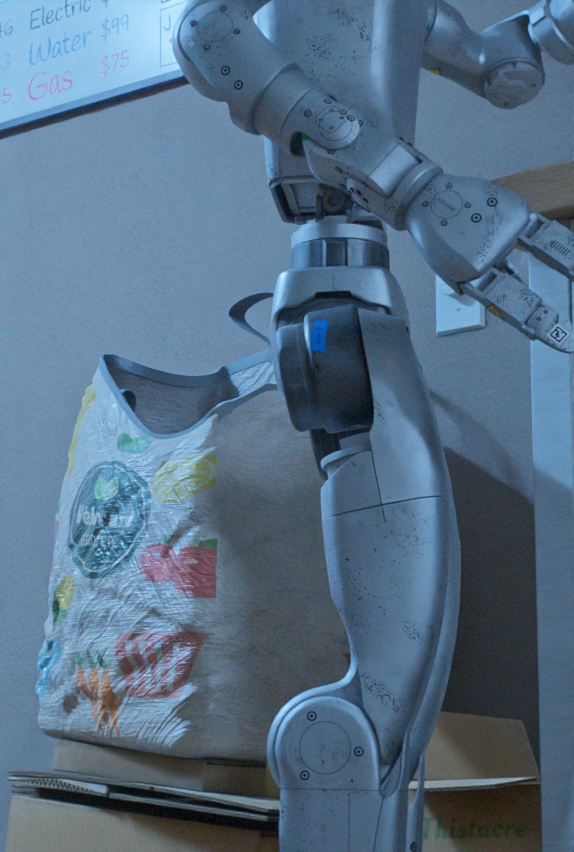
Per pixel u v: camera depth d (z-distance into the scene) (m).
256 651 2.501
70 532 2.659
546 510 2.042
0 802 3.134
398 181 1.805
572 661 2.001
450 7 2.277
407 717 1.813
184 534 2.489
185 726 2.456
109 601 2.558
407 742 1.818
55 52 3.291
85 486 2.659
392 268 2.846
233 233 3.027
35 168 3.293
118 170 3.184
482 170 2.782
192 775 2.476
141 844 2.399
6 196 3.323
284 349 1.867
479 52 2.300
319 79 1.975
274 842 2.318
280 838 1.793
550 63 2.743
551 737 2.002
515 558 2.662
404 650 1.813
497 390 2.716
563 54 2.286
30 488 3.195
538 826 2.176
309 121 1.827
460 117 2.816
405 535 1.825
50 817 2.488
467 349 2.753
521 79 2.300
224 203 3.045
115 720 2.555
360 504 1.831
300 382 1.860
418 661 1.815
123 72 3.195
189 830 2.360
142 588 2.511
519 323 1.747
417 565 1.822
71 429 3.161
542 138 2.733
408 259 2.833
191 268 3.065
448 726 2.381
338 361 1.853
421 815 2.038
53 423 3.186
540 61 2.307
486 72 2.301
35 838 2.497
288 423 2.600
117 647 2.533
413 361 1.859
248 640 2.492
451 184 1.791
